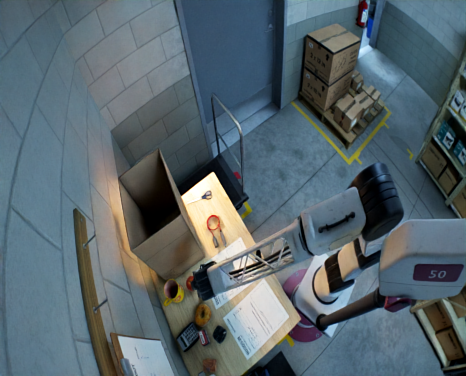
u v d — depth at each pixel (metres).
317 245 0.469
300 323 1.569
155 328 0.824
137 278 0.919
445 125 1.616
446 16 1.743
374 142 2.478
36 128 0.452
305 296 1.159
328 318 0.914
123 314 0.619
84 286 0.446
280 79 2.593
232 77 2.315
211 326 0.966
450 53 2.001
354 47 2.195
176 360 0.839
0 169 0.244
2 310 0.150
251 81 2.522
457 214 1.667
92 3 0.952
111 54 1.255
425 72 2.762
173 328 0.973
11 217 0.254
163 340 0.834
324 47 2.107
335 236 0.451
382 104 2.645
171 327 0.976
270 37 2.273
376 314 1.553
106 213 0.879
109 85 1.377
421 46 2.603
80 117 0.936
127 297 0.717
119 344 0.431
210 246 1.168
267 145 2.634
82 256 0.501
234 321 0.967
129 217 0.880
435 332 1.179
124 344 0.451
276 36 2.257
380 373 1.277
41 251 0.333
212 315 0.992
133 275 0.887
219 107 2.462
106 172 1.112
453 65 2.033
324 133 2.631
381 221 0.386
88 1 0.924
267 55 2.417
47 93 0.580
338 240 0.455
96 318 0.432
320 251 0.488
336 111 2.447
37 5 0.531
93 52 1.151
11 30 0.311
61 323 0.304
